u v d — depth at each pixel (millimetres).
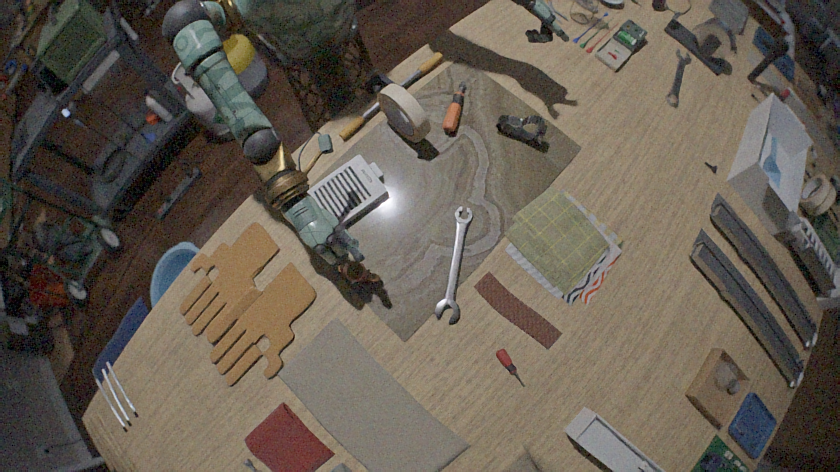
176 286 553
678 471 438
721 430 453
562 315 536
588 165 612
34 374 984
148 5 2010
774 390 462
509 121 593
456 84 662
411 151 620
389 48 1693
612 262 557
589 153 619
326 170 612
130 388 487
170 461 447
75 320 1268
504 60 684
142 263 1374
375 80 645
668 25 714
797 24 2048
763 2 1237
